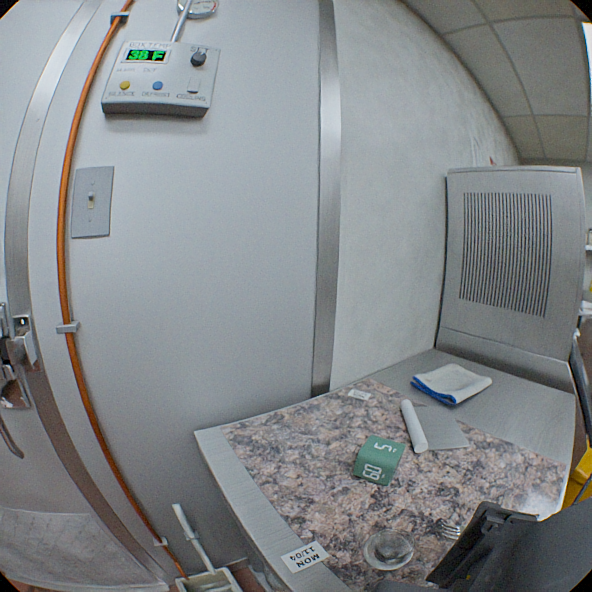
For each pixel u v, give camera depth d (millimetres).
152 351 407
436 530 208
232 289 473
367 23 525
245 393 524
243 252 473
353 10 484
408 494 287
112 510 361
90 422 327
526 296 612
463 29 653
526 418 393
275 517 263
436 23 696
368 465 318
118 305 364
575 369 443
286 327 553
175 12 262
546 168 473
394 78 624
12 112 157
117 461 377
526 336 613
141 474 409
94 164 296
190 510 485
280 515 267
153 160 351
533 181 528
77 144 267
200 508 500
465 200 766
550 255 524
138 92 269
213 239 438
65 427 311
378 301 706
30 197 239
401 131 667
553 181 464
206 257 437
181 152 374
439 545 181
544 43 374
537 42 407
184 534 472
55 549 224
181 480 464
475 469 302
